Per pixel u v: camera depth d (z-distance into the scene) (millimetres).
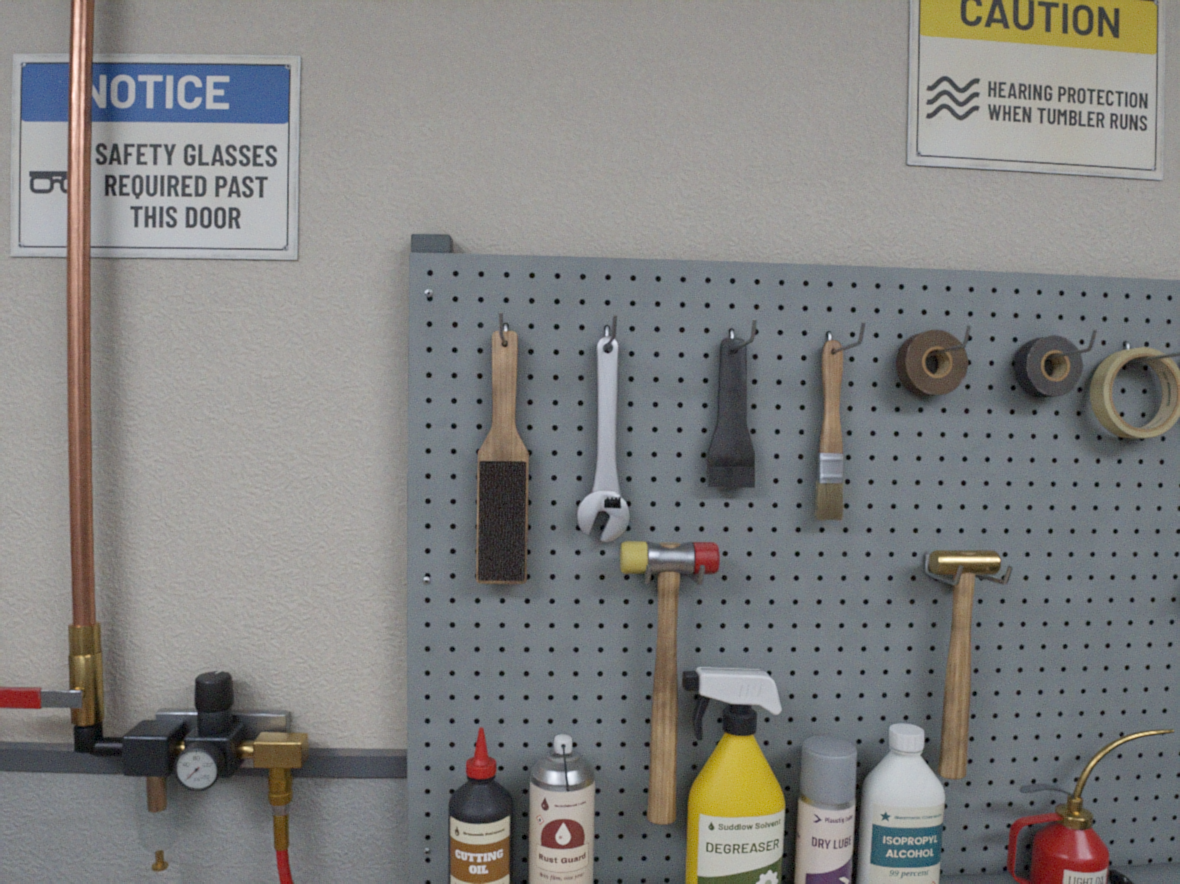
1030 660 910
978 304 883
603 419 848
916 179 907
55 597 881
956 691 860
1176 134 920
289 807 909
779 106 894
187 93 855
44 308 863
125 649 889
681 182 893
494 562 842
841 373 861
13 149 848
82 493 834
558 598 876
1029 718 914
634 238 894
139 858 903
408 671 872
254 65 858
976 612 903
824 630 894
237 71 857
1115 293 891
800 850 848
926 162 903
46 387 868
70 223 817
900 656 901
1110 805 926
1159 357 839
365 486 893
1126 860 932
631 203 891
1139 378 898
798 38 891
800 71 893
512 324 857
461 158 879
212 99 857
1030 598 906
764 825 822
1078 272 923
